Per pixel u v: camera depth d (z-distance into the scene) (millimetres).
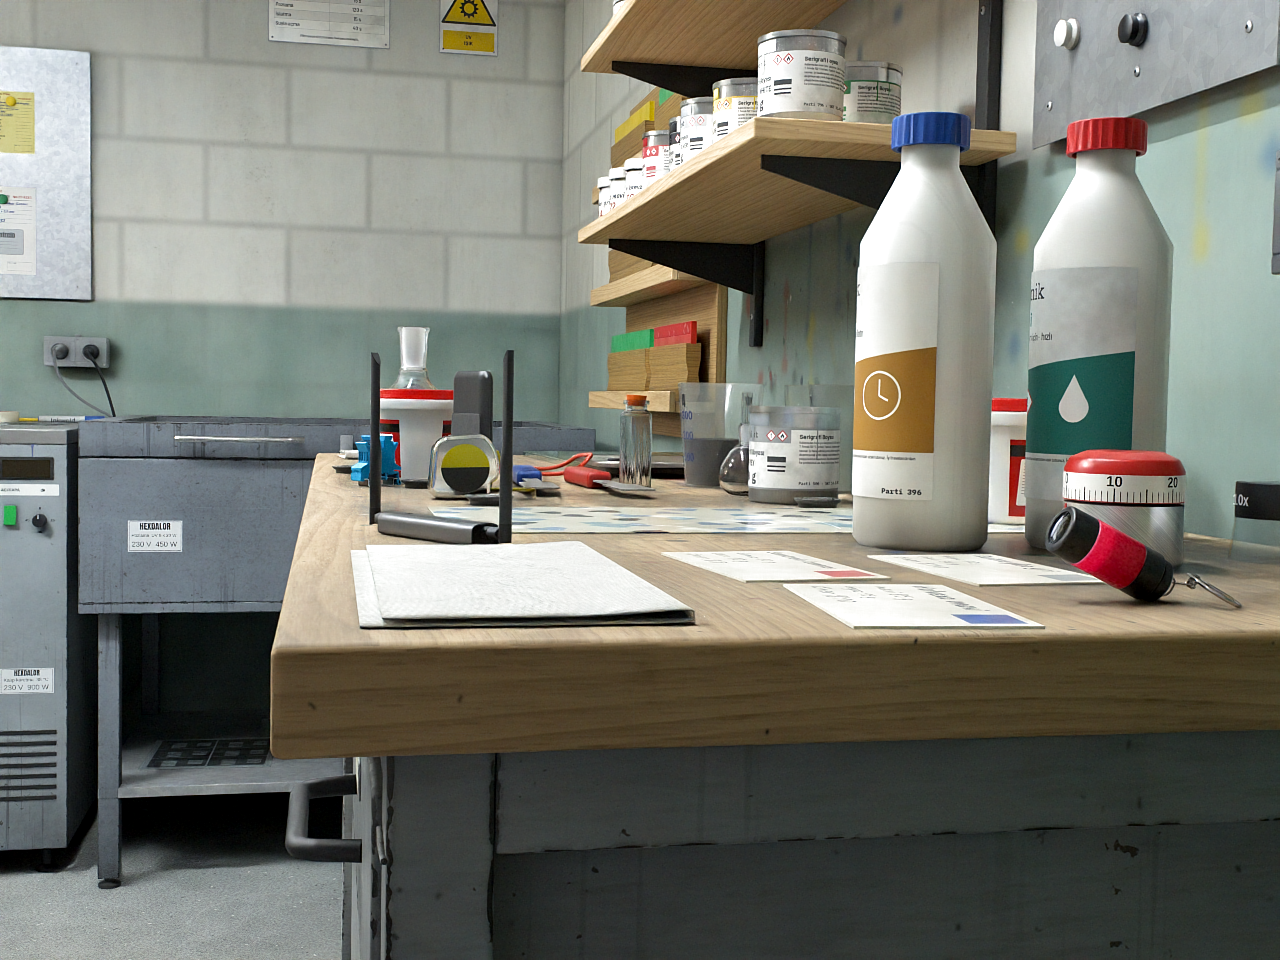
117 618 2911
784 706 539
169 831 3322
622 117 3103
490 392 1280
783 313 1986
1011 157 1324
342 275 3810
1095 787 600
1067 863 646
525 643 519
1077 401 861
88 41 3654
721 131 1476
